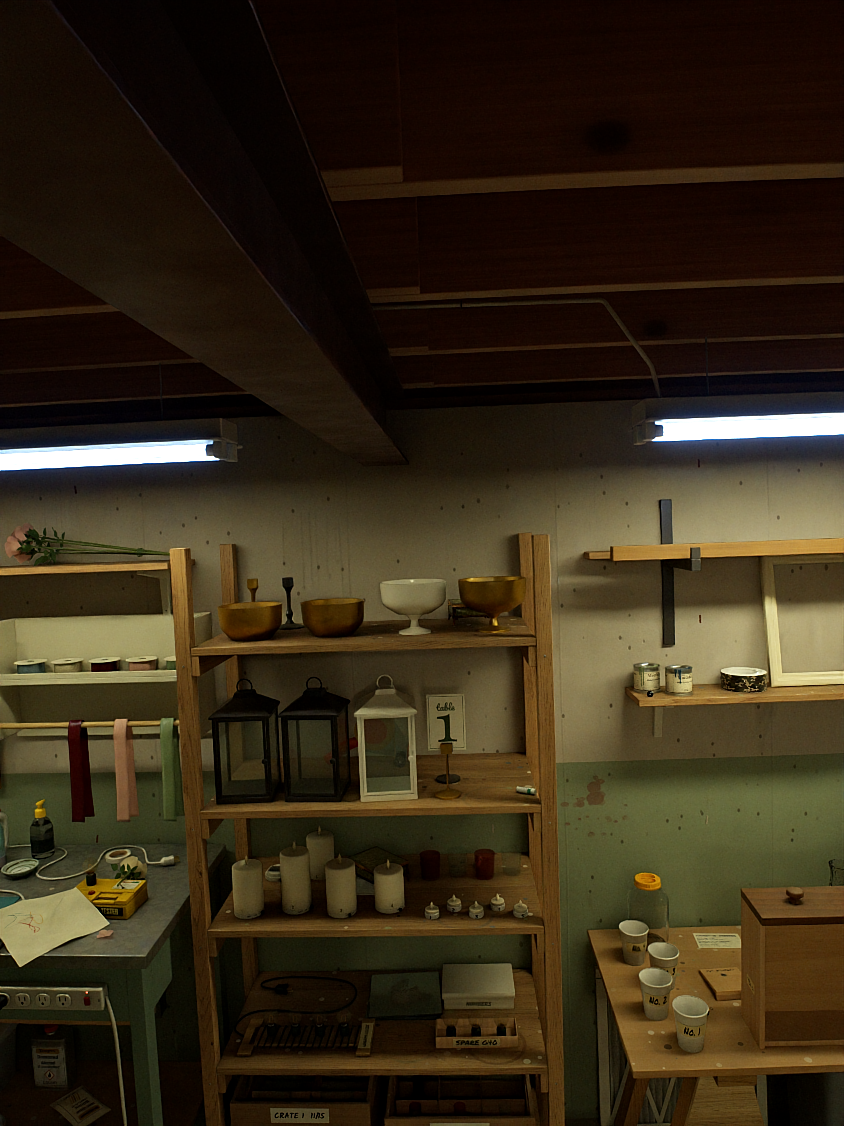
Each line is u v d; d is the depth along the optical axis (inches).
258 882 74.46
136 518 88.06
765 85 31.58
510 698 87.03
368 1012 80.03
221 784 73.24
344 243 37.98
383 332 62.93
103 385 80.29
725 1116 67.20
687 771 86.49
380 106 30.81
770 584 84.12
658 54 31.72
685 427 60.95
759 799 86.27
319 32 30.79
